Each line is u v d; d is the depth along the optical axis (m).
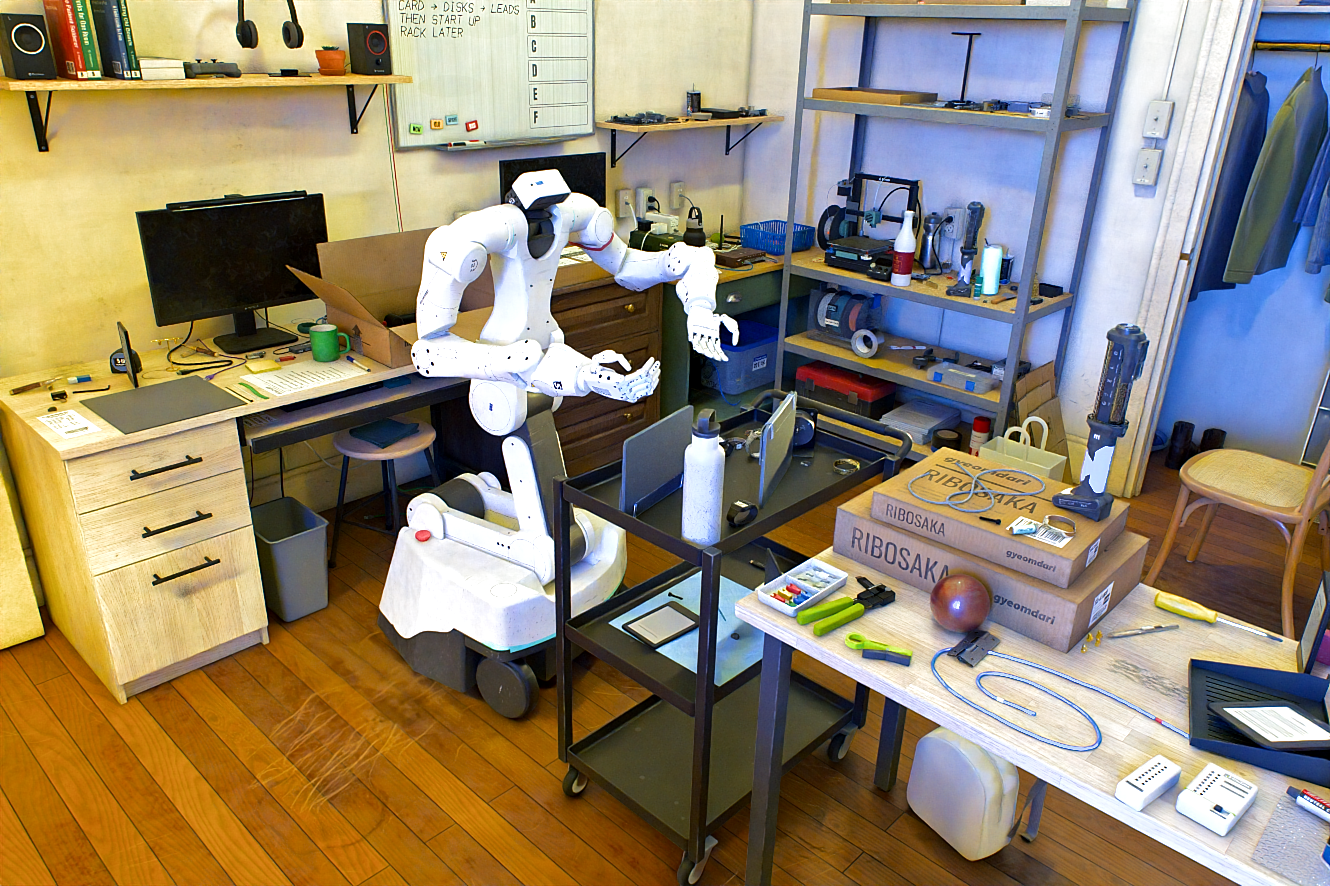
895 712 2.261
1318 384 4.008
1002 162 3.876
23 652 2.781
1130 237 3.621
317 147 3.206
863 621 1.707
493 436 3.618
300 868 2.109
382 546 3.377
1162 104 3.400
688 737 2.361
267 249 2.961
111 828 2.199
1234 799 1.301
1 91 2.564
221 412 2.511
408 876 2.096
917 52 3.998
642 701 2.427
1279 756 1.378
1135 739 1.445
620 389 1.991
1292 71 3.789
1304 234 3.902
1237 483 2.934
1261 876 1.221
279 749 2.443
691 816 1.988
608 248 2.563
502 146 3.622
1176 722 1.483
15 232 2.676
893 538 1.818
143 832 2.191
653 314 3.923
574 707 2.618
